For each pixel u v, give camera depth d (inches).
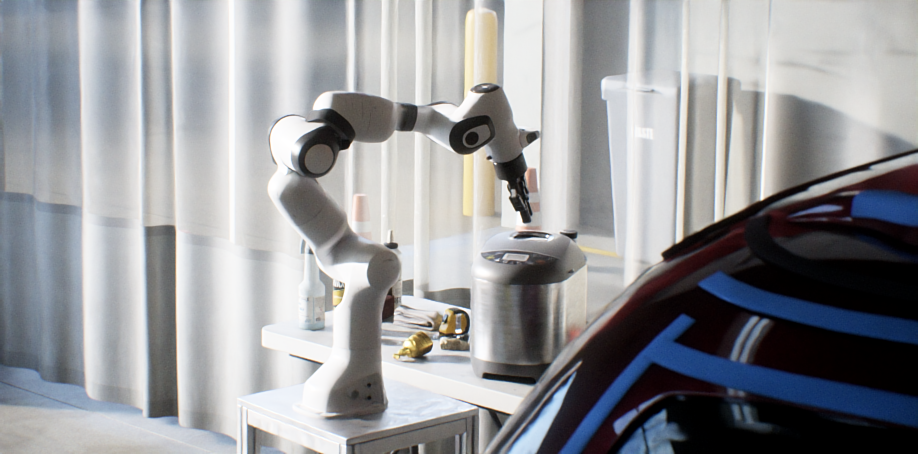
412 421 179.19
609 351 72.57
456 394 189.32
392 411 182.17
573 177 409.30
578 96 407.30
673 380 68.62
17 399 285.01
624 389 70.00
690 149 365.82
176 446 264.27
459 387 188.94
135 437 267.97
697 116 365.64
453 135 181.14
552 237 192.59
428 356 197.62
